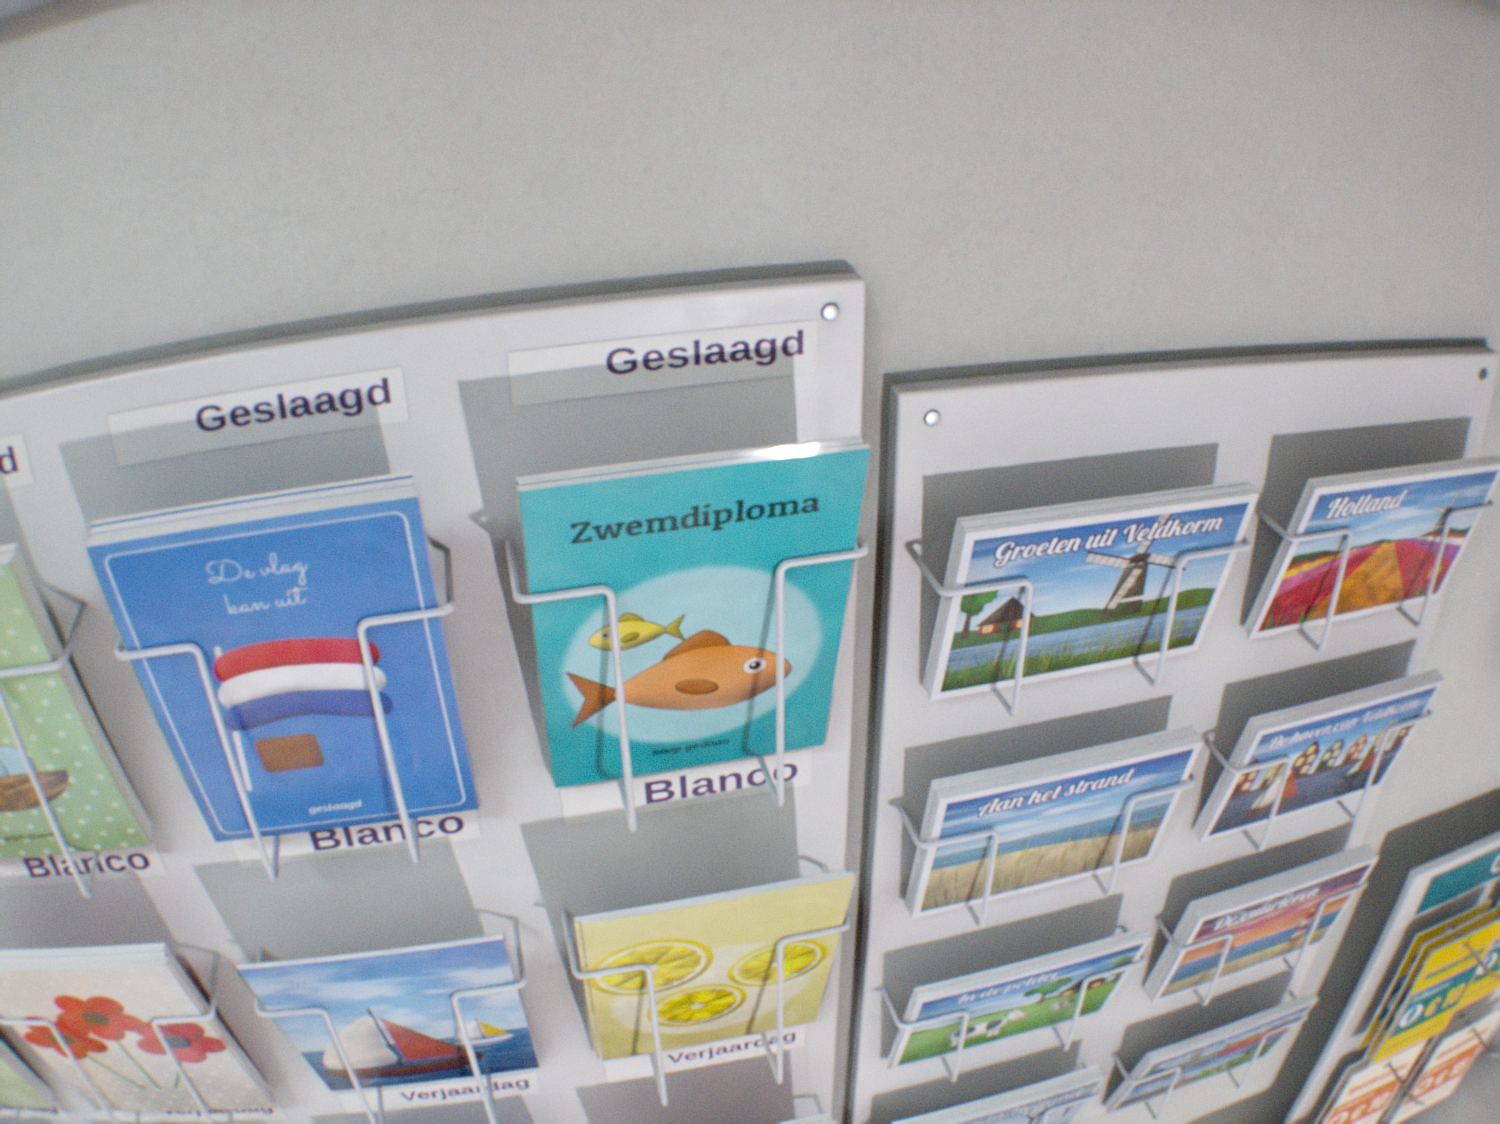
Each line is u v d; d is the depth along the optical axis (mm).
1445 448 597
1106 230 498
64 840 484
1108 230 499
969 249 488
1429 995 793
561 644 476
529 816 561
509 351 448
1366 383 559
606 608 468
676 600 474
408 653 457
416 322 437
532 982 618
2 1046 533
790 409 490
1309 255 529
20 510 422
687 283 467
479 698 522
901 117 453
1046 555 522
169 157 388
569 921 601
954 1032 701
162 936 545
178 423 426
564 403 465
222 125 388
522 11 398
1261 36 466
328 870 549
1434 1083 914
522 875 578
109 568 392
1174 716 637
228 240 411
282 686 452
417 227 429
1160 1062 767
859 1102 750
